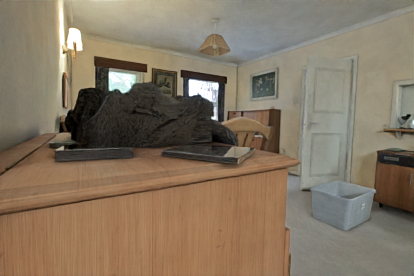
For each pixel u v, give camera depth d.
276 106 4.292
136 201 0.254
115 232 0.243
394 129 2.549
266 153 0.423
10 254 0.195
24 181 0.210
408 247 1.702
